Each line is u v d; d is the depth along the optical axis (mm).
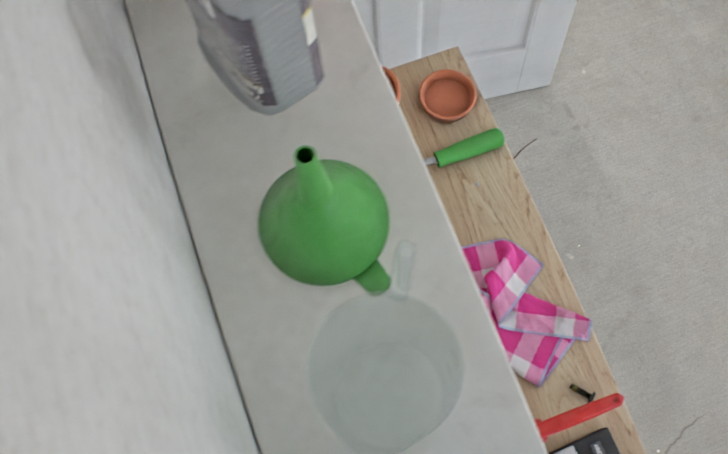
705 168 2151
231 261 591
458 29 1871
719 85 2234
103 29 523
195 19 524
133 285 363
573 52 2290
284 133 623
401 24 1792
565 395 1141
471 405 548
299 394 556
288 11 449
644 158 2170
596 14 2330
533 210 1236
